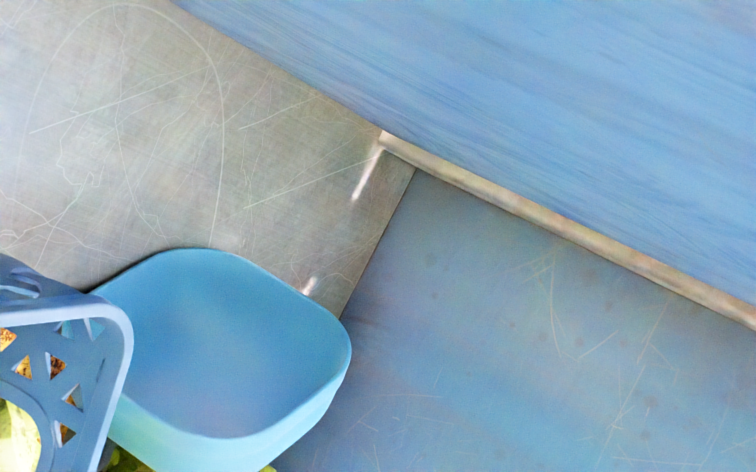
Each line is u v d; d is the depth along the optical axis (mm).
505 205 643
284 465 724
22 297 367
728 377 630
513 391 675
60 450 413
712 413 630
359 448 707
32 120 489
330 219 675
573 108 246
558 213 617
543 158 377
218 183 591
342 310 724
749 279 439
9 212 500
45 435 415
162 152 553
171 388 573
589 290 667
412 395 699
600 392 656
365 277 723
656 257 576
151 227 568
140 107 531
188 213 584
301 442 722
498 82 262
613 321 659
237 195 606
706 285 592
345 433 712
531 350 675
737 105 169
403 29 255
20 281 380
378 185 697
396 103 447
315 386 577
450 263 703
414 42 266
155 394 569
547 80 228
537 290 679
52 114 496
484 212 700
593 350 661
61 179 514
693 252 444
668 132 218
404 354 705
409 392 700
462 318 694
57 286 383
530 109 280
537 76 229
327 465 713
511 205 640
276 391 582
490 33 209
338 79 470
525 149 377
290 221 648
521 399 673
